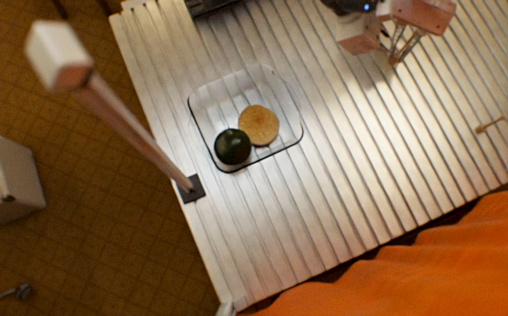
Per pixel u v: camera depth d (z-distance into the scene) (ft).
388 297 1.808
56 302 5.354
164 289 5.415
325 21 3.458
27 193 5.237
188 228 5.612
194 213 3.056
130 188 5.738
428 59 3.421
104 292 5.395
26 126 5.946
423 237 2.898
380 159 3.167
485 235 2.056
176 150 3.171
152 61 3.393
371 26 2.446
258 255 2.987
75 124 5.958
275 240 3.016
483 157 3.177
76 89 1.012
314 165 3.151
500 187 5.781
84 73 0.931
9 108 6.013
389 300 1.765
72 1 6.463
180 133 3.204
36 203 5.400
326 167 3.159
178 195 3.088
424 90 3.310
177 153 3.166
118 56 6.226
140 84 3.301
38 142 5.888
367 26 2.393
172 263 5.498
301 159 3.162
